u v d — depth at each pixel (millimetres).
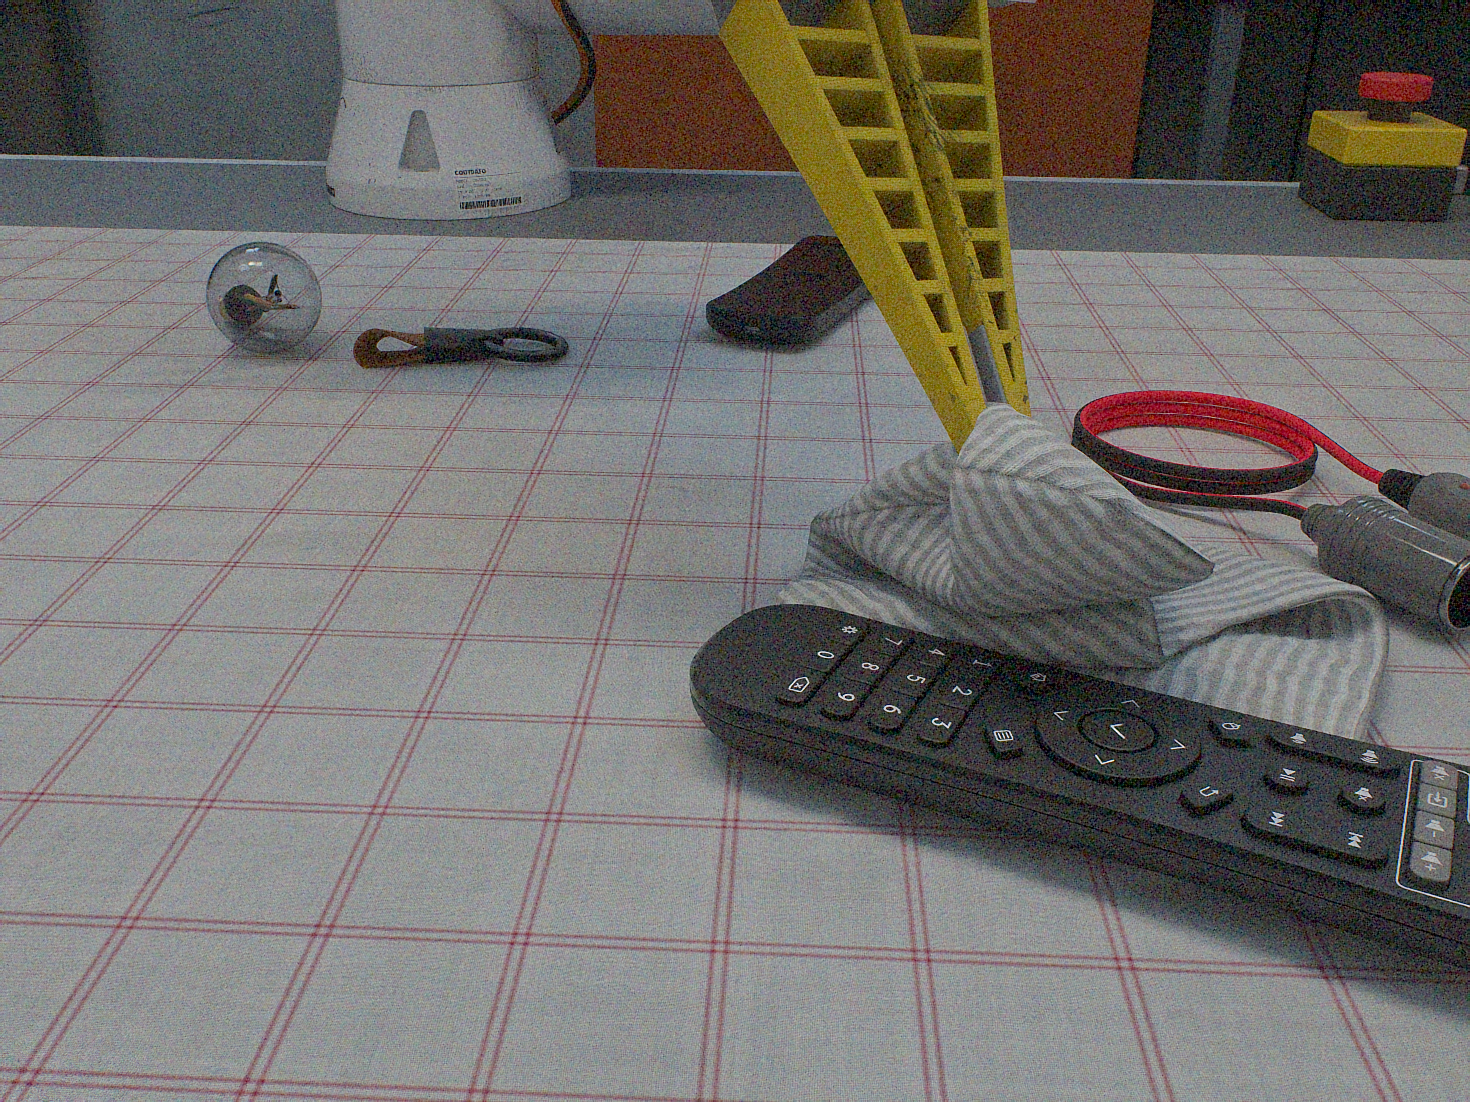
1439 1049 235
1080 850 272
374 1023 237
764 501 439
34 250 718
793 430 496
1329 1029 238
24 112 2873
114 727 318
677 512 430
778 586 386
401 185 789
